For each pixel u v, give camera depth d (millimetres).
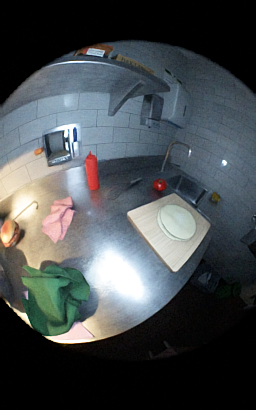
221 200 550
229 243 558
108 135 426
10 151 115
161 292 159
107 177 545
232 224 527
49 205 322
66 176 400
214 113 320
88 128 337
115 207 373
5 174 138
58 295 70
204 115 402
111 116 343
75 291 116
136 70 73
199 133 538
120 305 127
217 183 591
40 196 344
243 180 371
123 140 500
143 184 530
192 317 308
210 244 770
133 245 265
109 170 553
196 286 655
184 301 537
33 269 96
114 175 572
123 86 173
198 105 377
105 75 87
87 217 317
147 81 126
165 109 415
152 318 409
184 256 225
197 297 537
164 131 621
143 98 331
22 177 234
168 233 283
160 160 792
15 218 193
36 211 280
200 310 358
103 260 217
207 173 642
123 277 189
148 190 491
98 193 425
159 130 589
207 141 518
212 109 308
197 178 742
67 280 113
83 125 311
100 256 225
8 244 95
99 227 296
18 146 142
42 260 158
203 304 421
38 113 122
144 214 338
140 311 116
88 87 145
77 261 197
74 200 370
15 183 210
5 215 180
